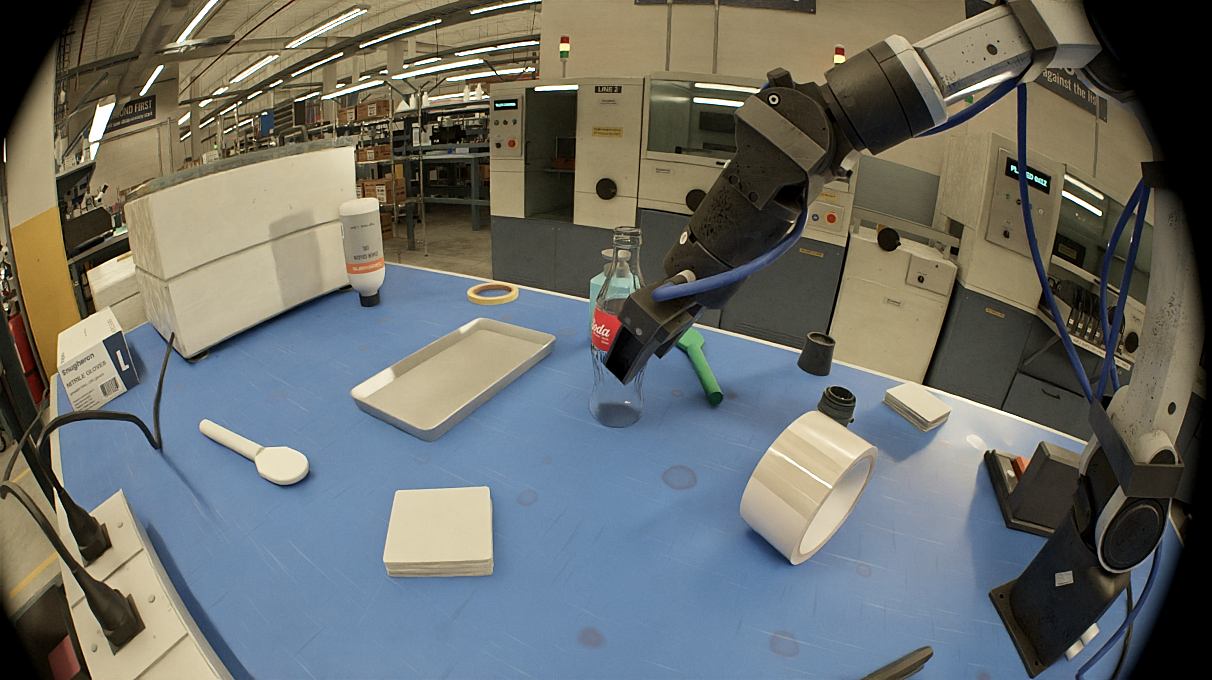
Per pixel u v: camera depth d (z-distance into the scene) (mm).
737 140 235
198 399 419
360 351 535
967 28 124
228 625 203
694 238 296
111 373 391
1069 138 1332
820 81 2132
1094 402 171
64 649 507
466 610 248
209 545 254
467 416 426
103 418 203
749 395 475
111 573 162
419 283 763
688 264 298
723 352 563
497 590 263
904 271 1720
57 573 738
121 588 156
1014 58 113
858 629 228
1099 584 125
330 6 6538
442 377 479
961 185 1590
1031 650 166
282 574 249
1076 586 146
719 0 2140
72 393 330
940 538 284
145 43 2635
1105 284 170
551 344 533
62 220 1903
